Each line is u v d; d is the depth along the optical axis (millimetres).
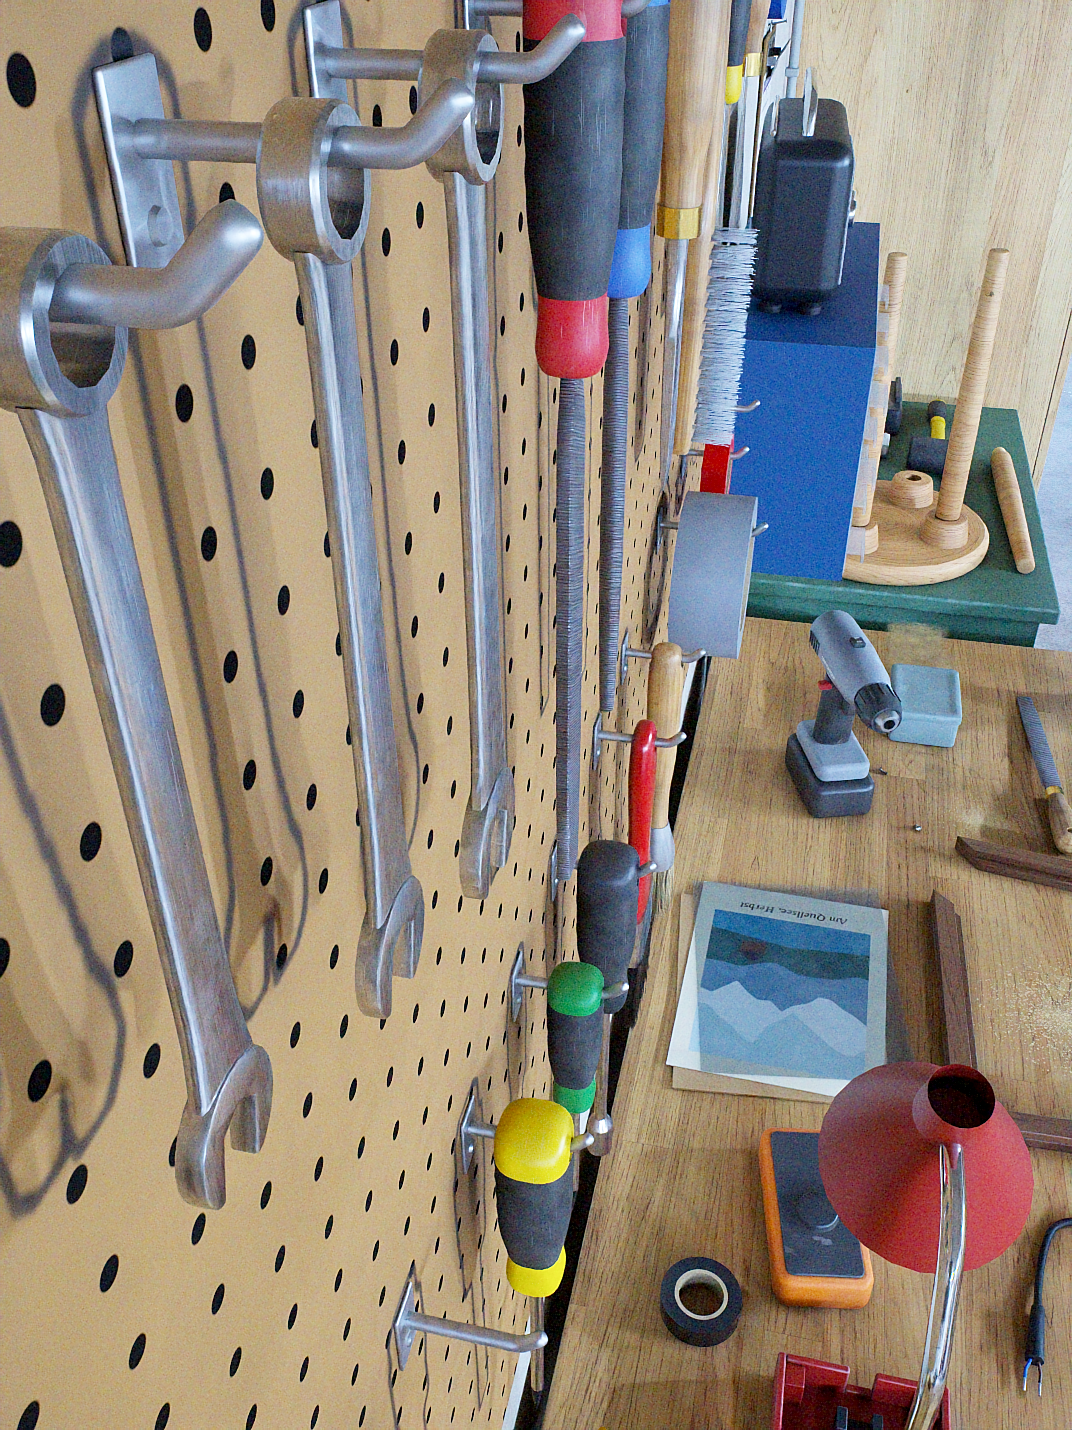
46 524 171
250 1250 280
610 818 821
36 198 160
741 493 1233
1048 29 2129
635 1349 945
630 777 703
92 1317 211
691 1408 910
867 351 1129
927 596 1800
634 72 384
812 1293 957
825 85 2251
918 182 2306
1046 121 2205
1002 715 1624
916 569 1810
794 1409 903
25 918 177
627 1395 918
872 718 1289
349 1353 369
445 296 333
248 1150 195
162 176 185
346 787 304
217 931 171
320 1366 343
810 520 1233
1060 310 2374
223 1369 273
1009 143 2237
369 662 218
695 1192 1055
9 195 154
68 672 180
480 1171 533
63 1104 193
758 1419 903
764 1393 918
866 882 1366
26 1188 186
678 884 1366
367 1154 362
